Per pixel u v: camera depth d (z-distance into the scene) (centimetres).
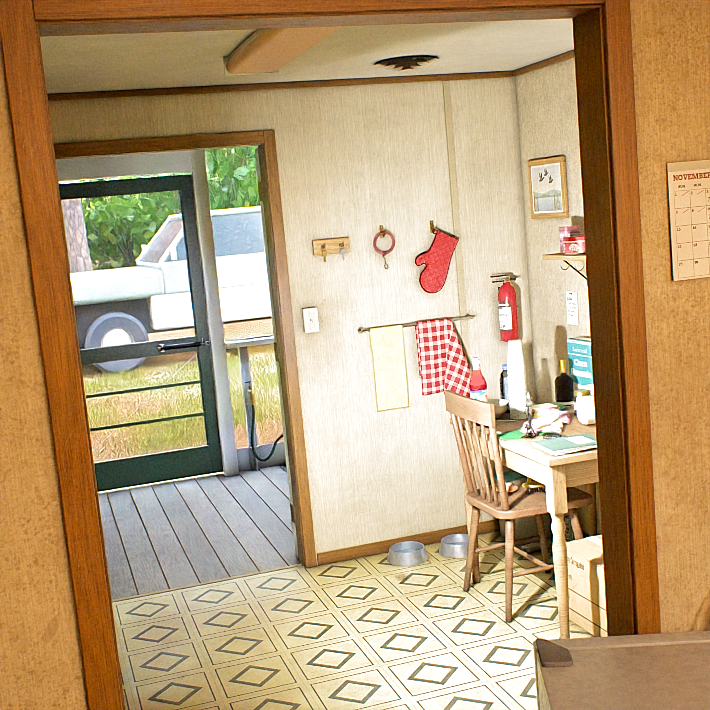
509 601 409.4
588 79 198.9
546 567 415.5
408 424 503.4
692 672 175.6
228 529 567.1
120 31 173.7
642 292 200.1
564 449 370.7
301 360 483.2
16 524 169.6
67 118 439.9
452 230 499.7
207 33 329.5
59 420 168.8
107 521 604.1
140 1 165.7
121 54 354.4
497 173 503.8
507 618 409.5
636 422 202.8
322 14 176.2
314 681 373.6
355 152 480.6
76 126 441.3
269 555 517.3
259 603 454.0
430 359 495.6
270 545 533.0
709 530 212.4
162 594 475.9
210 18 170.6
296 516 497.5
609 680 175.4
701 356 207.2
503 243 508.7
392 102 483.5
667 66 197.9
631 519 205.2
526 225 509.3
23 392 167.7
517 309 514.9
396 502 505.8
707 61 200.5
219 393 677.4
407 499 507.4
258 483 659.9
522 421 430.0
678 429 207.4
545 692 175.6
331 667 383.8
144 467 676.7
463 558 487.9
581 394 427.6
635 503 204.7
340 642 405.3
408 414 502.8
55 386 168.0
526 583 449.4
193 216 669.2
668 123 199.3
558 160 467.0
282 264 474.3
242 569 500.2
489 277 508.3
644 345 201.5
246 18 172.4
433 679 366.8
